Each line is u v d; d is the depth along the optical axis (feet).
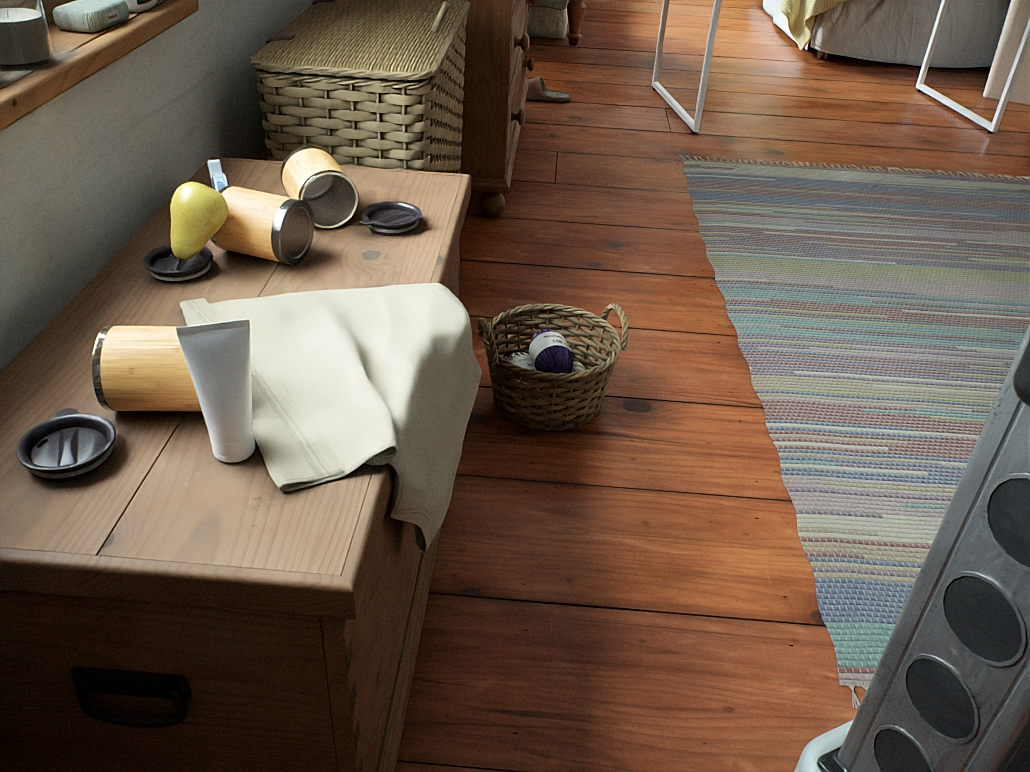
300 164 4.038
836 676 4.157
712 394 6.030
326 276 3.709
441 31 5.752
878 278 7.550
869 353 6.534
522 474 5.247
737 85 12.257
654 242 7.967
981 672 2.186
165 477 2.634
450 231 4.127
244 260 3.792
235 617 2.489
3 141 3.330
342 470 2.668
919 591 2.314
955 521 2.158
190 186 3.484
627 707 3.964
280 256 3.663
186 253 3.559
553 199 8.661
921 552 4.843
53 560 2.346
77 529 2.442
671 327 6.743
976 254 8.043
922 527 5.007
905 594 4.584
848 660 4.228
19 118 3.264
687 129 10.603
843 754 2.745
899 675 2.448
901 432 5.746
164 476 2.637
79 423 2.753
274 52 5.150
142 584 2.356
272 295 3.556
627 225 8.239
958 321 6.997
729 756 3.788
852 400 6.021
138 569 2.337
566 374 5.278
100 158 4.050
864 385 6.178
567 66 12.642
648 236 8.066
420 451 3.025
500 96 7.558
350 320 3.397
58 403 2.905
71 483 2.593
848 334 6.749
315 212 4.176
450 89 6.080
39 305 3.650
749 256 7.785
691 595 4.529
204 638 2.551
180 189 3.486
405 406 2.961
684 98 11.632
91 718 2.818
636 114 10.985
